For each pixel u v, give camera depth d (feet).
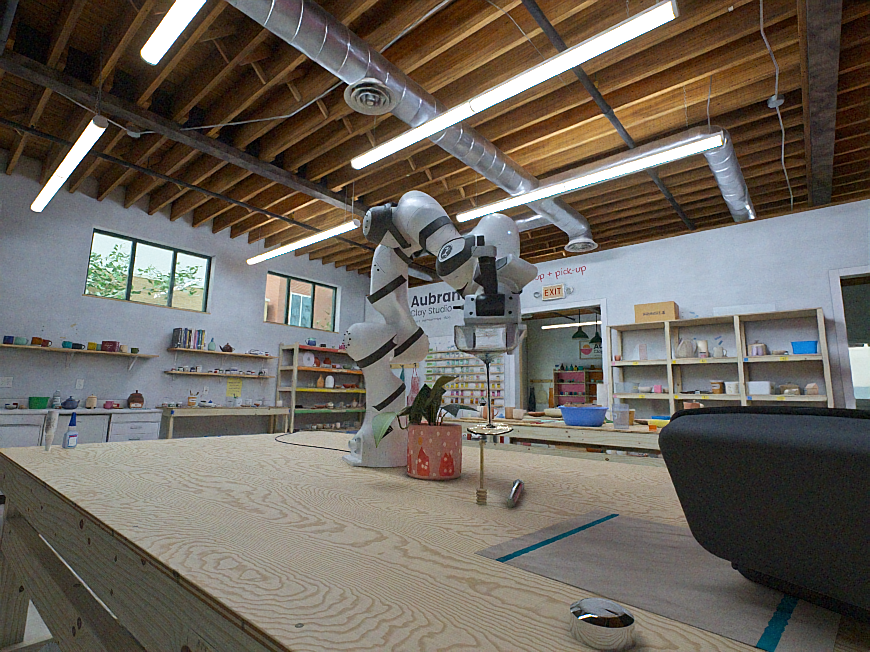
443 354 23.632
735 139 13.097
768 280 15.033
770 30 9.717
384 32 9.745
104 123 10.363
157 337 19.308
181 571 1.522
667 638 1.156
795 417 1.187
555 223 16.127
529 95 11.414
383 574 1.532
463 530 2.059
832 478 1.073
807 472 1.119
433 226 3.460
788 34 9.492
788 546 1.229
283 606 1.286
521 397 22.070
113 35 10.430
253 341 22.610
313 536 1.927
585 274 19.239
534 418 13.497
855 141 13.381
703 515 1.448
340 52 8.419
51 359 16.560
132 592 1.781
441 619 1.230
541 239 21.929
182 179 17.181
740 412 1.327
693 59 10.672
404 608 1.289
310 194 16.488
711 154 11.691
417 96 9.886
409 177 16.664
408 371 25.262
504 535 1.996
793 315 14.075
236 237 22.410
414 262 26.388
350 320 27.506
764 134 12.750
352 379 27.221
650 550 1.828
